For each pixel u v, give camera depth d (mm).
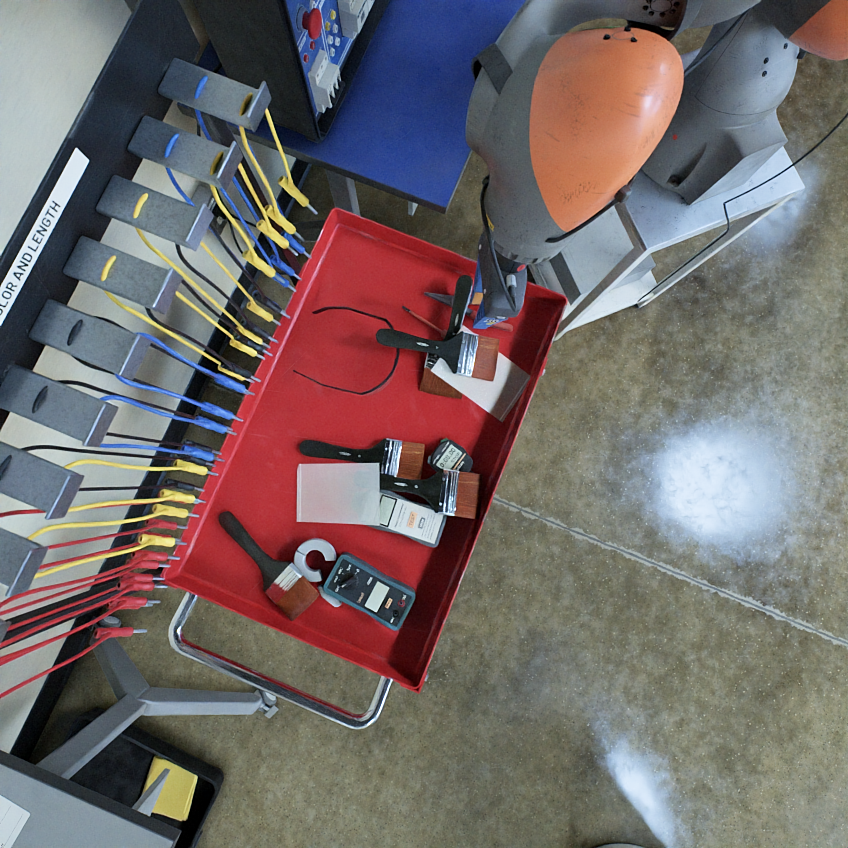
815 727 1547
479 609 1589
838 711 1553
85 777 1506
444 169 980
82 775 1507
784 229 1763
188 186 1206
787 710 1553
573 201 414
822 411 1678
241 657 1568
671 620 1587
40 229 345
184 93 394
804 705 1555
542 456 1655
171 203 382
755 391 1686
